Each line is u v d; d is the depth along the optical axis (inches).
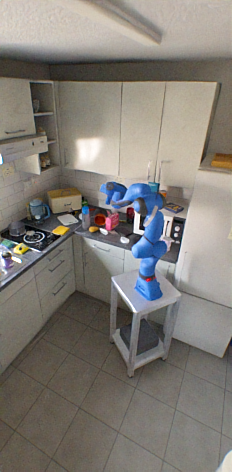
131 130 74.74
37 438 64.85
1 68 74.46
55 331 93.77
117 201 69.30
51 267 86.10
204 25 33.45
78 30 37.85
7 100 64.62
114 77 82.24
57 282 92.29
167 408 71.65
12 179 88.52
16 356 84.53
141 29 34.28
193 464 60.94
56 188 113.10
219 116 73.53
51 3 26.39
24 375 79.08
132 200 64.56
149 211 57.27
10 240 83.41
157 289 66.68
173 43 46.00
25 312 78.95
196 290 75.75
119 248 86.15
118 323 97.62
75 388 75.94
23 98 69.06
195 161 70.28
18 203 94.06
